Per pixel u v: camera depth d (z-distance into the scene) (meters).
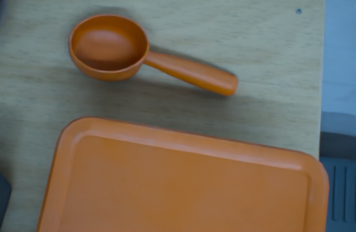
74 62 0.711
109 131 0.560
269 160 0.557
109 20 0.724
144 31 0.701
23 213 0.685
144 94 0.730
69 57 0.740
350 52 0.968
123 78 0.712
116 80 0.714
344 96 1.124
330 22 0.891
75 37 0.727
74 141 0.556
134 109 0.724
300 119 0.728
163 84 0.734
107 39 0.741
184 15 0.761
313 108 0.732
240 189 0.551
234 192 0.550
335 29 0.908
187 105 0.728
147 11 0.761
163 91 0.732
